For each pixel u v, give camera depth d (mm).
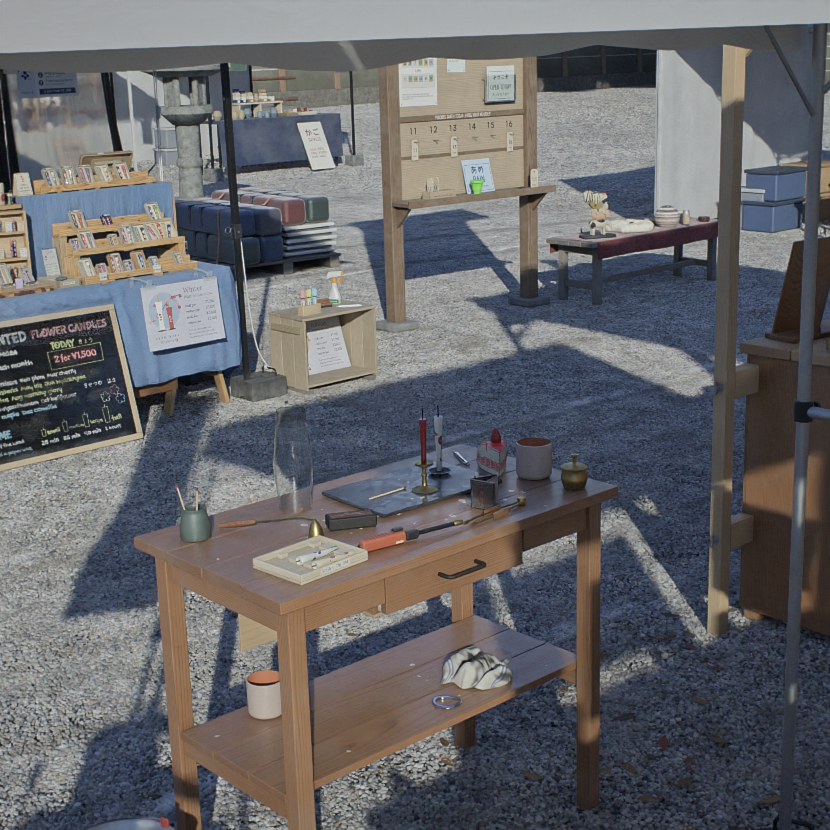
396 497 2975
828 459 3918
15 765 3507
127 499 5581
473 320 8998
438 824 3186
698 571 4644
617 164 19739
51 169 6641
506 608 4386
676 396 6926
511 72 8939
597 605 3105
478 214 14604
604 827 3158
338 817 3221
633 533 5026
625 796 3289
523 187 9154
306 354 7111
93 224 6708
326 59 1827
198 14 753
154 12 787
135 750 3598
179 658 2865
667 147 12624
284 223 10989
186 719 2904
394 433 6418
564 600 4441
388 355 8034
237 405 6993
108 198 6776
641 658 4001
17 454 6057
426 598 2746
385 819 3212
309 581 2544
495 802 3272
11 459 6037
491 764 3447
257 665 4050
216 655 4117
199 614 4410
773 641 4097
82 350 6303
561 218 14035
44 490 5726
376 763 3464
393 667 3161
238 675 3973
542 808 3244
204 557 2688
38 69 1594
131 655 4129
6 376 6061
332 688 3067
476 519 2856
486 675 3037
